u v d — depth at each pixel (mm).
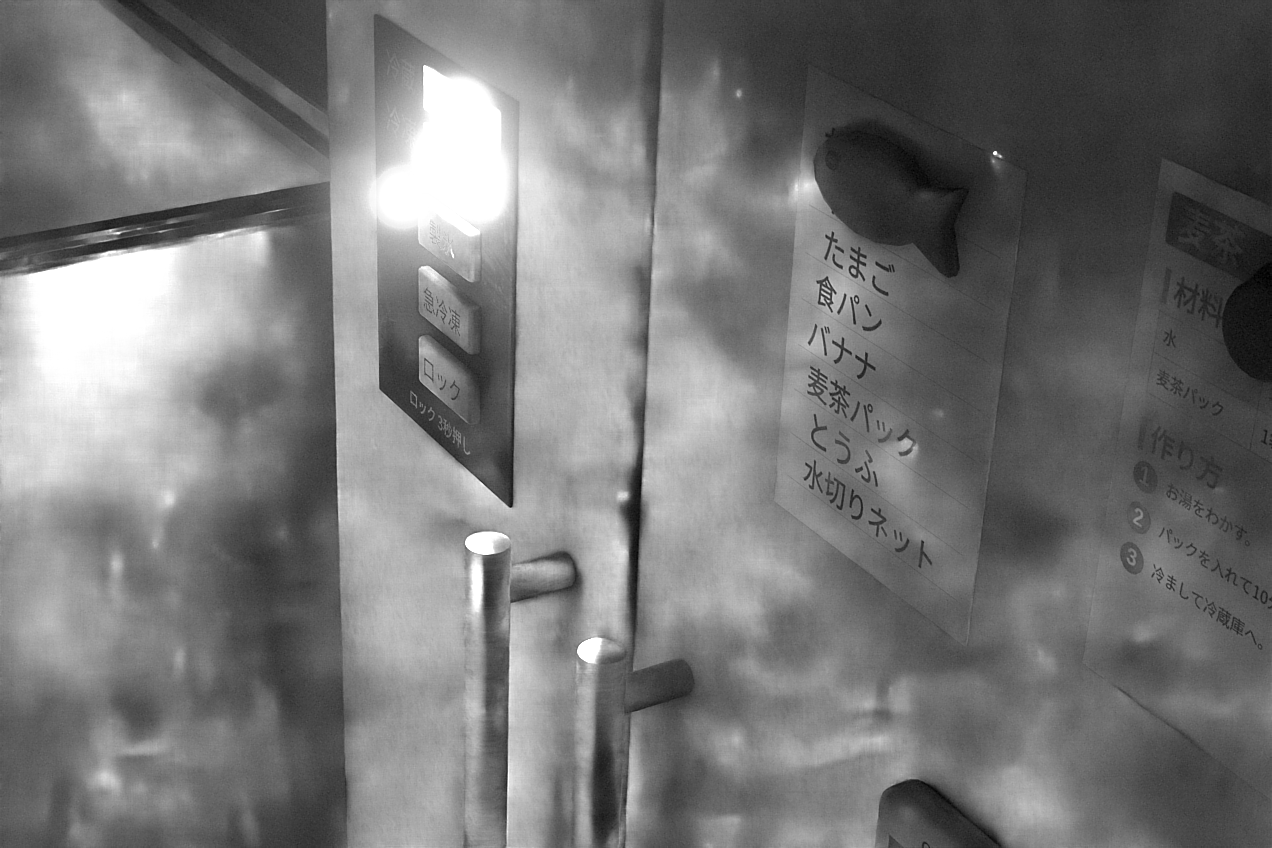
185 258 1030
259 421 1089
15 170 1903
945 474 645
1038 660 626
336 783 1212
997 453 623
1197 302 541
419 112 898
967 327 621
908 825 669
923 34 612
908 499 663
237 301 1055
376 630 1068
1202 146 529
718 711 793
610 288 796
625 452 815
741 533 753
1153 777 594
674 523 792
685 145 731
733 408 740
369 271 983
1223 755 567
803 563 723
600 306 805
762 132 691
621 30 751
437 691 1017
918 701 682
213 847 1185
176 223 1055
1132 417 570
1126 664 593
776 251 698
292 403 1095
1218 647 560
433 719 1029
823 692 729
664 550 802
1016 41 579
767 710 763
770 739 765
